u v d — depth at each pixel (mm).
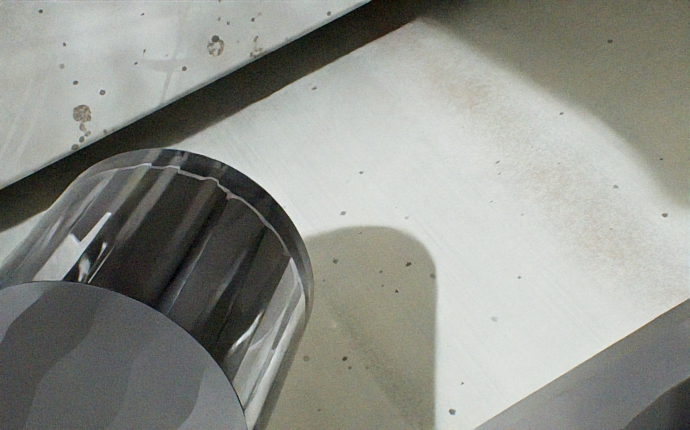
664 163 317
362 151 352
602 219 309
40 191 379
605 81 346
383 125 358
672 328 80
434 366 290
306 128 366
